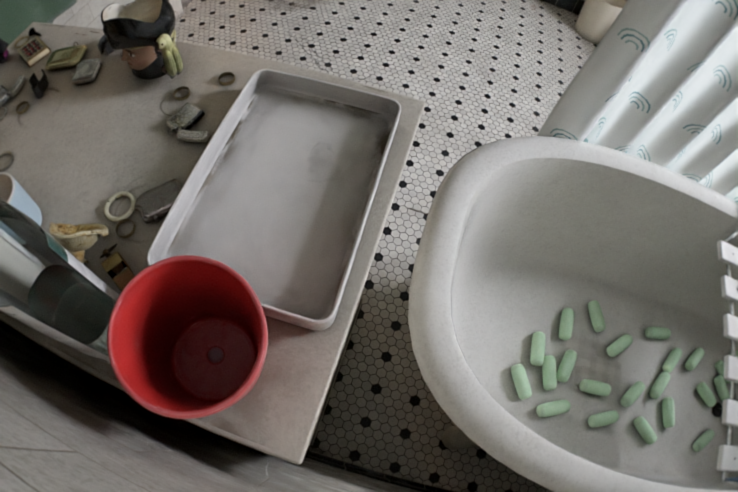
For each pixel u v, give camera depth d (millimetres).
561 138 824
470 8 1956
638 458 902
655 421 956
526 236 1042
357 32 1760
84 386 444
